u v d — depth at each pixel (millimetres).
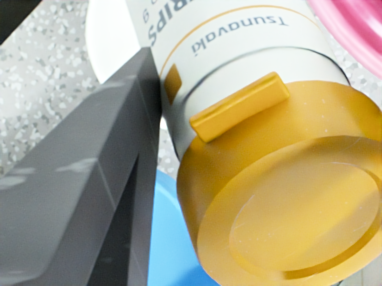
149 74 150
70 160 126
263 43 146
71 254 116
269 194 137
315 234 147
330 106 135
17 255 111
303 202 140
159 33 159
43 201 119
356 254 152
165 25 158
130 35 401
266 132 132
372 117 139
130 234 139
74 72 420
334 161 135
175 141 153
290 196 139
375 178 141
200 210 135
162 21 159
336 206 144
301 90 136
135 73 144
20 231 114
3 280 103
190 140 145
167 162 429
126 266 138
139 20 167
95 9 366
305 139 130
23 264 109
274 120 133
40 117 428
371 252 153
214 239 138
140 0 168
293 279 151
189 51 150
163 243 435
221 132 135
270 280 150
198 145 138
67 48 417
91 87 421
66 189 121
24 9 624
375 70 283
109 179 130
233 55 145
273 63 144
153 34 161
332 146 132
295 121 132
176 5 158
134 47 402
